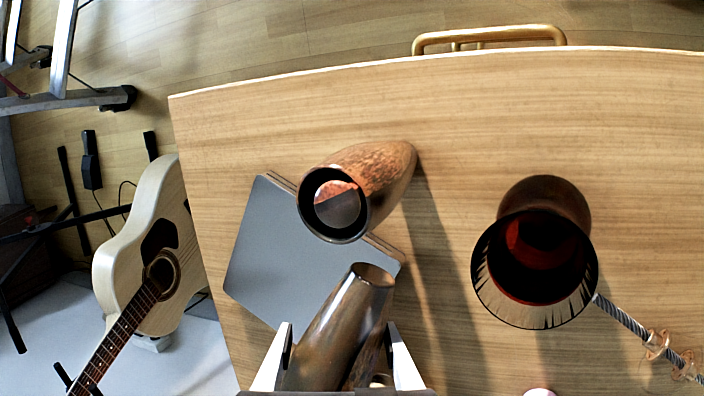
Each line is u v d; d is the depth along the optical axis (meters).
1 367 1.255
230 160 0.417
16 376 1.208
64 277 2.033
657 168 0.256
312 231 0.260
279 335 0.241
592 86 0.263
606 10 0.805
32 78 1.834
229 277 0.443
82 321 1.594
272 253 0.407
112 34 1.475
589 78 0.263
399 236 0.363
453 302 0.360
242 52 1.252
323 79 0.350
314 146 0.372
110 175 1.707
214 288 0.483
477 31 0.370
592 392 0.324
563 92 0.274
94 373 0.870
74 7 1.129
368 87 0.336
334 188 0.217
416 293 0.373
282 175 0.396
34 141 1.965
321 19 1.117
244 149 0.406
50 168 1.944
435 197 0.339
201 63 1.329
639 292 0.285
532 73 0.280
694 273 0.258
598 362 0.315
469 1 0.944
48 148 1.905
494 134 0.305
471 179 0.323
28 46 1.794
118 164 1.660
